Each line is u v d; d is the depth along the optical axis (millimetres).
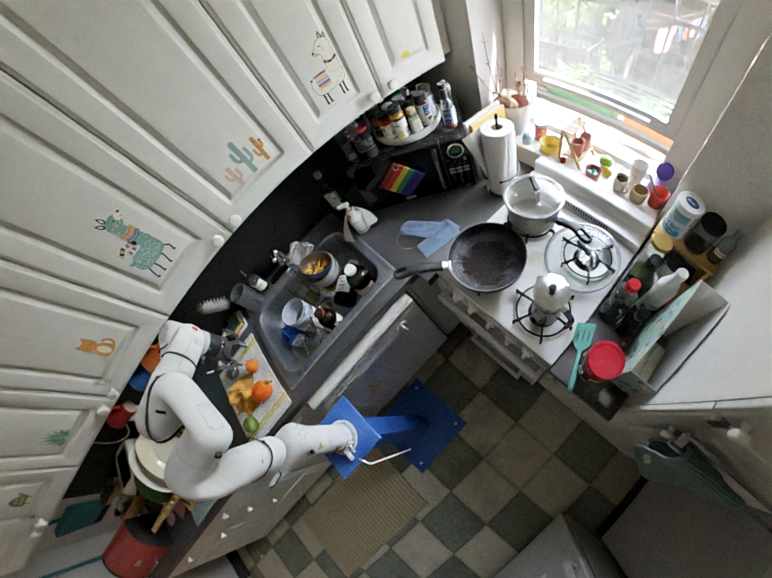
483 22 690
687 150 688
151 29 254
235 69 404
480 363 1782
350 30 518
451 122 853
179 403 340
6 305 262
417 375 1819
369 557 1450
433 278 1002
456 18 671
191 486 332
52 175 254
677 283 623
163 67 305
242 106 473
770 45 274
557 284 696
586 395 784
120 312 476
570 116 1091
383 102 826
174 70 321
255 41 394
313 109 612
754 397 271
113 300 452
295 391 931
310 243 1148
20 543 382
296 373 952
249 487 485
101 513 822
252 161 575
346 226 1049
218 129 460
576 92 800
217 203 566
